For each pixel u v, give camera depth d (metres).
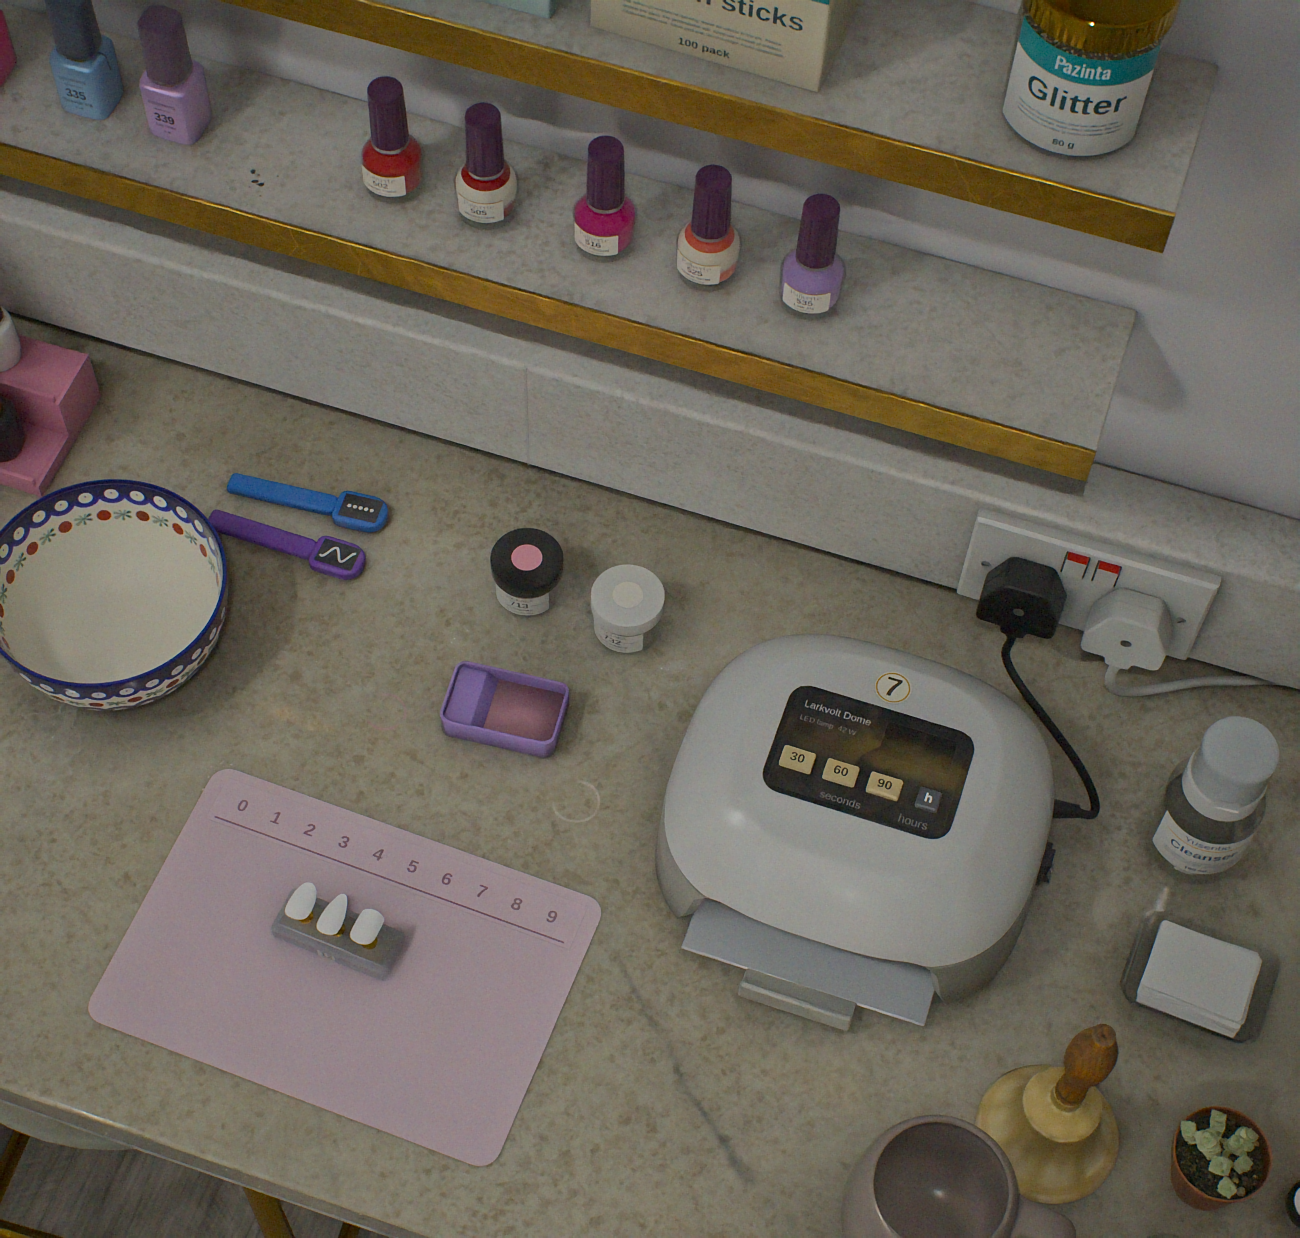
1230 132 1.119
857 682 1.344
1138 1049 1.343
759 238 1.264
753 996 1.338
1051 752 1.444
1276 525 1.343
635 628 1.440
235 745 1.432
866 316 1.238
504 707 1.438
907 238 1.258
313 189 1.275
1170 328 1.248
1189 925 1.385
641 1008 1.349
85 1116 1.308
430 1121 1.309
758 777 1.310
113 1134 1.319
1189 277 1.211
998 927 1.303
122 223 1.440
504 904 1.379
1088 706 1.461
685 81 1.071
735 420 1.373
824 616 1.491
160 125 1.280
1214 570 1.333
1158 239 1.042
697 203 1.198
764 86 1.071
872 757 1.317
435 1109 1.313
